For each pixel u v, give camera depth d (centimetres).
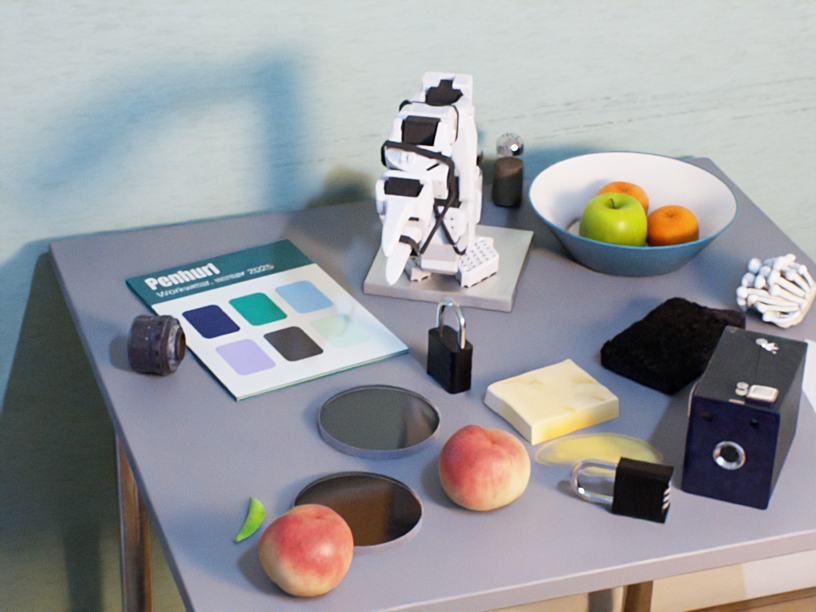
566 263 240.2
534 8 249.7
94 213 245.2
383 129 251.6
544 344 225.2
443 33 247.6
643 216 237.3
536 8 249.8
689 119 264.5
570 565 192.6
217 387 216.5
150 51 237.2
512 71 253.1
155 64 238.2
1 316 248.2
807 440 210.8
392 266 198.1
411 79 249.4
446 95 216.3
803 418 214.2
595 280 237.1
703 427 198.3
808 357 224.0
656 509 197.4
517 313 230.5
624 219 235.6
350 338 224.1
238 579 189.7
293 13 240.3
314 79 245.4
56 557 268.1
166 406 213.3
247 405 213.8
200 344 222.4
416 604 187.5
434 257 228.1
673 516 199.4
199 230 244.8
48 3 230.6
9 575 267.2
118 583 273.2
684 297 234.3
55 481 262.2
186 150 244.8
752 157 270.5
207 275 234.8
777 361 202.7
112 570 271.9
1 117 235.6
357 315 228.2
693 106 263.7
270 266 236.8
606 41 255.1
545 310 231.2
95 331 225.3
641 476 196.1
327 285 233.5
